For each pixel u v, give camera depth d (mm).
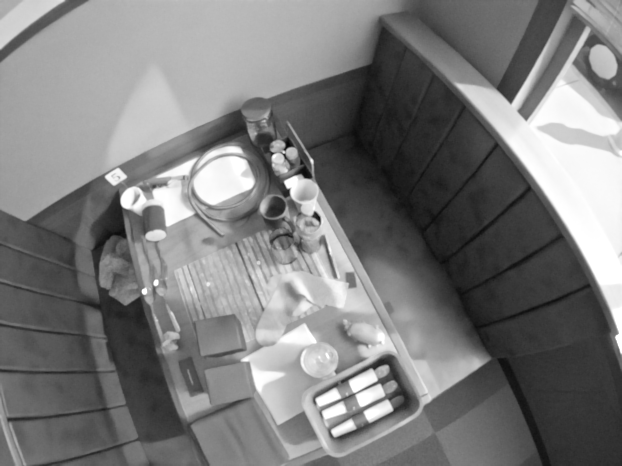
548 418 1074
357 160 1415
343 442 704
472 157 836
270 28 822
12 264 808
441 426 1332
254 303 892
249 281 918
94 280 1254
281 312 874
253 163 1062
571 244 587
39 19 451
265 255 946
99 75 696
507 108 726
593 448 730
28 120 667
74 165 902
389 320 852
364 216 1301
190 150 1125
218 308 892
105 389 982
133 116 874
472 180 870
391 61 990
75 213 1085
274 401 786
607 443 640
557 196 618
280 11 782
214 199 1031
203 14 695
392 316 1136
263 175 1057
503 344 946
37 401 659
